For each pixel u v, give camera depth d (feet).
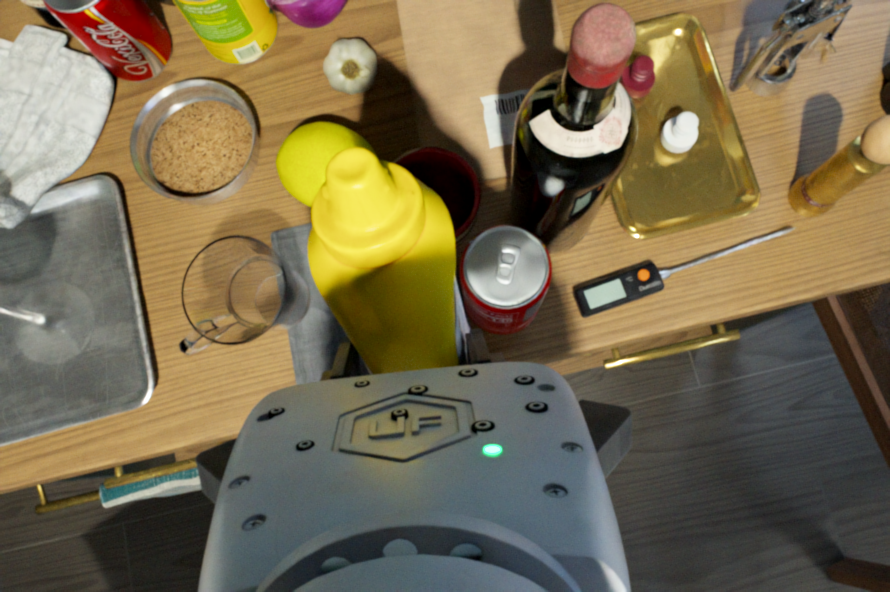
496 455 0.564
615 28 1.109
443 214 0.892
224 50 2.178
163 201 2.182
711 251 2.040
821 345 4.842
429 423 0.625
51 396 2.078
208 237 2.149
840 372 4.799
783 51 1.983
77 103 2.182
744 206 2.025
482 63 2.185
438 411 0.655
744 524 4.652
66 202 2.186
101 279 2.139
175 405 2.055
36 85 2.200
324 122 2.001
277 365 2.059
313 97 2.217
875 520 4.604
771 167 2.077
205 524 4.880
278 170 2.006
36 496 4.995
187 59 2.272
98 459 2.040
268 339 2.075
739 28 2.168
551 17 2.200
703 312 2.008
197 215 2.166
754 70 1.989
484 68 2.181
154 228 2.167
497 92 2.164
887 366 3.331
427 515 0.439
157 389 2.068
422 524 0.429
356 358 0.966
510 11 2.213
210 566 0.488
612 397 4.866
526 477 0.533
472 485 0.525
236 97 2.139
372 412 0.665
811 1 1.806
